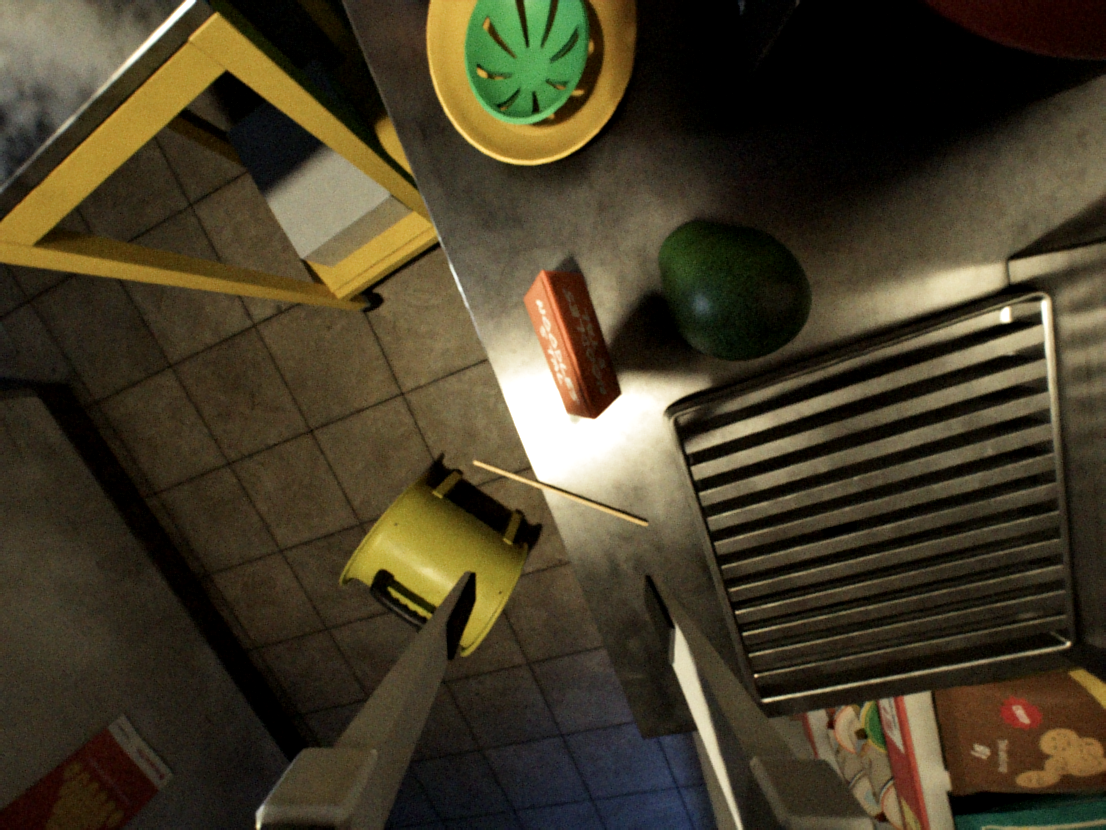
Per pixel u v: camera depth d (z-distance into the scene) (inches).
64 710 42.34
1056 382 7.98
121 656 47.91
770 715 12.07
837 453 8.88
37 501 45.49
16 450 45.24
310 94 15.90
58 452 48.54
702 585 11.11
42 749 40.15
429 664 3.74
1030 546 8.97
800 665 10.55
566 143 8.01
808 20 5.88
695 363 9.49
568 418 10.21
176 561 56.26
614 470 10.46
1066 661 10.51
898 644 10.11
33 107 12.60
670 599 4.80
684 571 11.05
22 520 43.93
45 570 44.34
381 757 2.72
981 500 8.84
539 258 9.23
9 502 43.46
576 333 8.02
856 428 8.69
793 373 8.51
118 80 12.22
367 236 32.67
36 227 15.42
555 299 7.53
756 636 10.41
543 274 7.37
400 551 34.89
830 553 9.56
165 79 12.88
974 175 7.90
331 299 35.02
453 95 7.98
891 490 9.64
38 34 12.00
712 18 7.68
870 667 10.70
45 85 12.38
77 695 43.56
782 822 2.22
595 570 11.36
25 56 12.21
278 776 59.98
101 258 18.39
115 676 46.86
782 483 9.21
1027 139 7.65
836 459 8.92
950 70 6.15
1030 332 7.82
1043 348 7.91
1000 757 12.58
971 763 13.23
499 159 8.00
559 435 10.37
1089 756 11.79
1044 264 7.57
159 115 13.81
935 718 14.16
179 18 11.54
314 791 2.33
